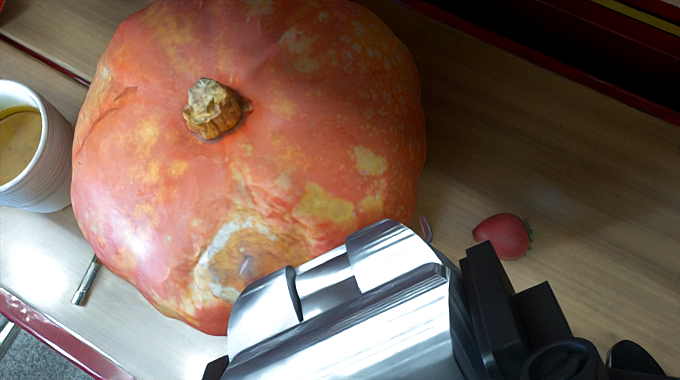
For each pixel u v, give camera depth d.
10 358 1.370
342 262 0.172
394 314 0.153
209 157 0.380
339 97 0.384
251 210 0.373
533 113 0.459
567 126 0.453
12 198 0.454
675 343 0.412
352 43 0.394
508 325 0.140
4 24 0.548
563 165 0.448
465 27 0.497
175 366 0.460
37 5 0.547
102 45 0.528
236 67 0.391
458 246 0.447
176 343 0.464
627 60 0.510
